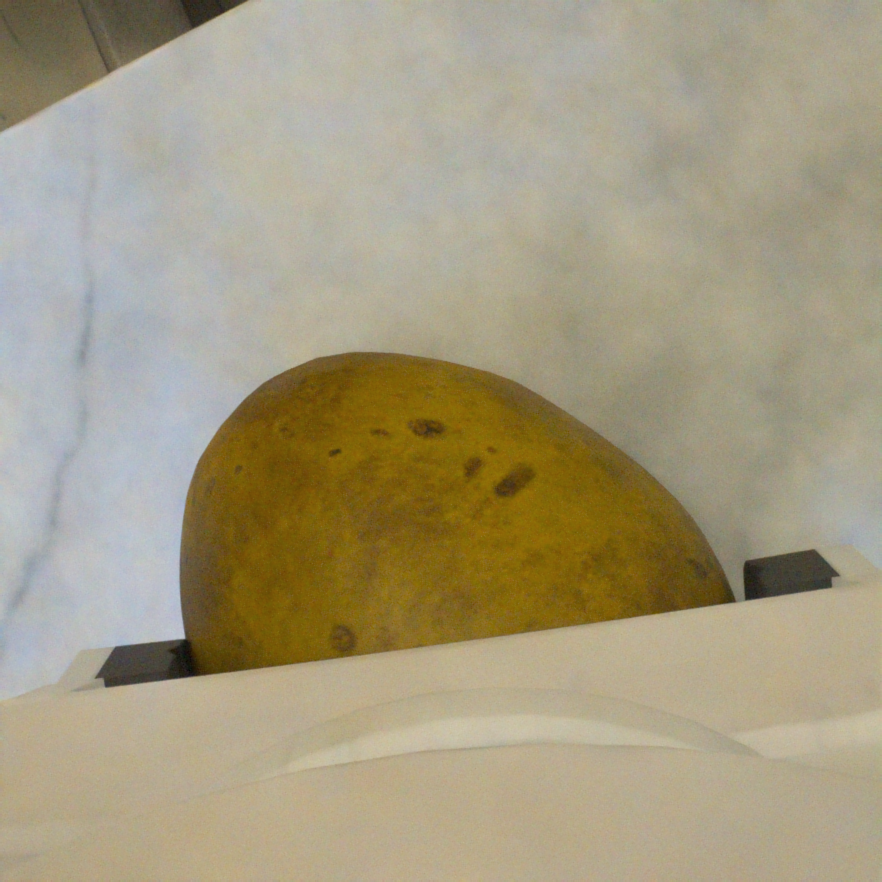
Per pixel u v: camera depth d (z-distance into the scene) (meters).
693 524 0.210
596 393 0.239
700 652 0.145
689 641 0.148
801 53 0.217
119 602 0.274
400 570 0.187
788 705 0.129
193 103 0.245
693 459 0.237
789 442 0.232
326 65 0.238
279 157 0.244
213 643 0.198
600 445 0.208
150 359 0.260
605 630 0.155
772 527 0.236
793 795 0.055
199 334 0.256
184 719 0.147
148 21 1.152
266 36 0.239
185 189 0.250
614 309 0.235
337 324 0.248
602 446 0.208
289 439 0.197
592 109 0.228
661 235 0.230
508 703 0.100
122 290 0.258
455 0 0.229
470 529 0.189
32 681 0.284
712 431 0.235
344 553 0.188
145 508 0.267
